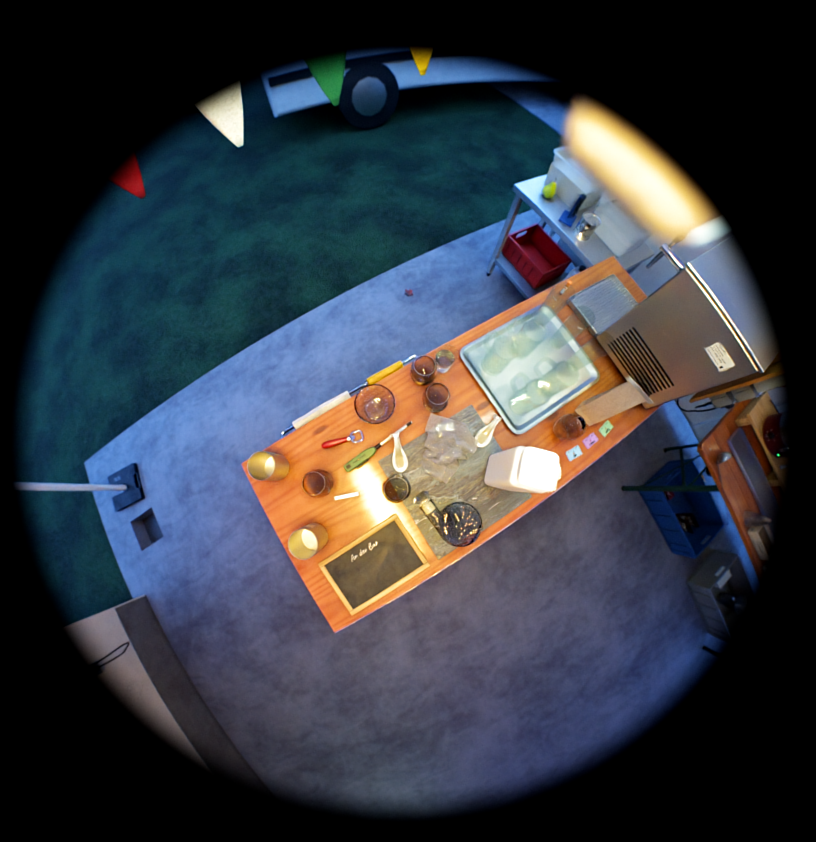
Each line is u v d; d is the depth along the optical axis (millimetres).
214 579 1704
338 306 2042
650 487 1548
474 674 1603
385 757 1493
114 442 1863
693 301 580
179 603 1668
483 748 1501
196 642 1622
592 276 1026
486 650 1632
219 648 1620
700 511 1705
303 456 899
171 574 1703
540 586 1702
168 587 1686
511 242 1753
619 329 843
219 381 1943
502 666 1611
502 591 1699
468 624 1664
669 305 646
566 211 1282
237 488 1811
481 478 886
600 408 832
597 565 1719
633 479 1819
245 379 1944
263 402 1914
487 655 1626
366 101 2159
